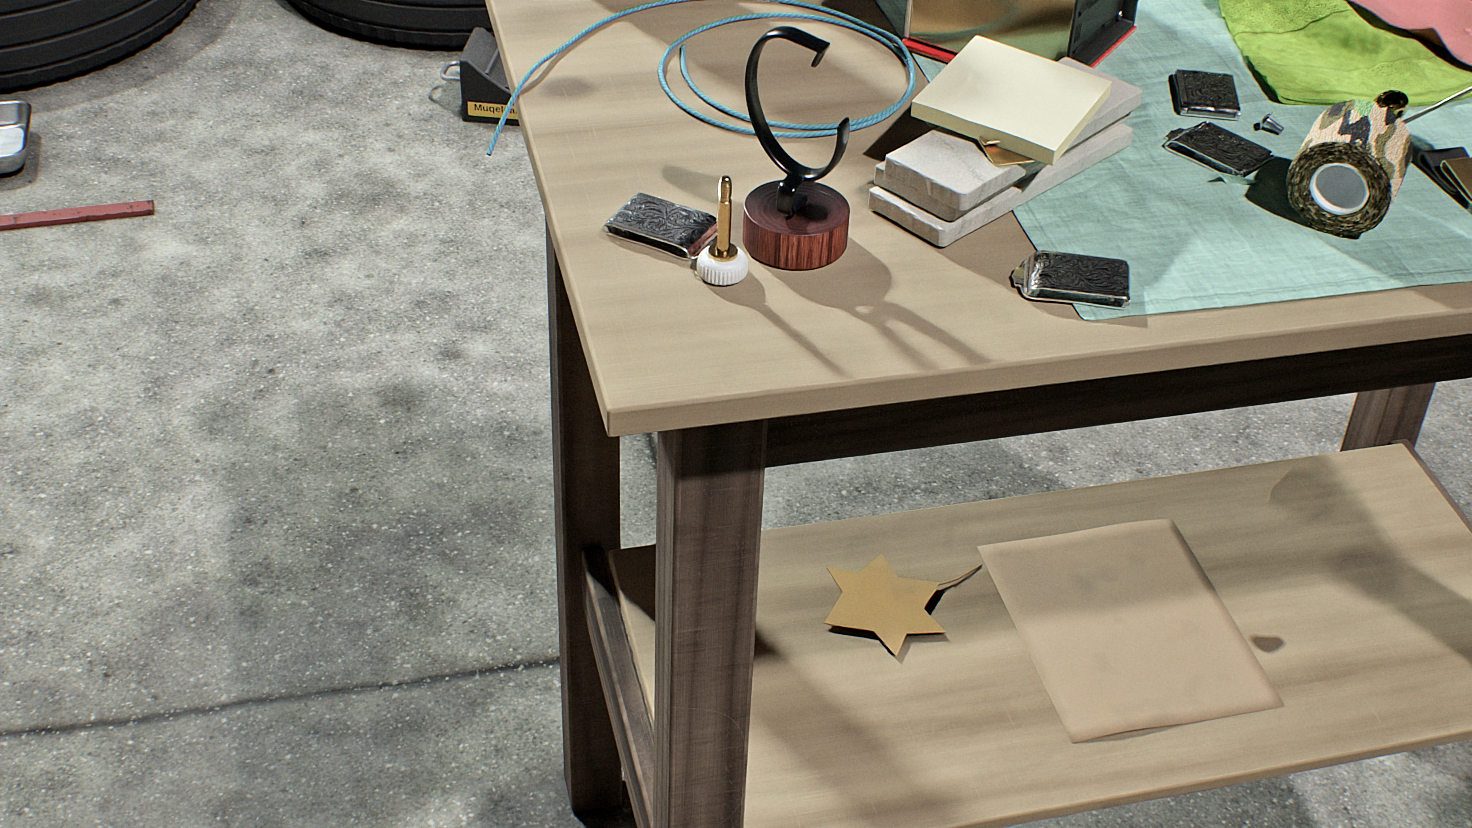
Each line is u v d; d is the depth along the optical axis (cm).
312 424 199.6
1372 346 95.0
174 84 256.5
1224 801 163.5
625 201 92.1
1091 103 92.9
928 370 82.2
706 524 89.8
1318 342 86.6
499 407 203.1
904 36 105.4
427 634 176.0
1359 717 128.5
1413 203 94.8
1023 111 91.8
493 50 250.8
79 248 224.2
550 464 196.0
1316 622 135.8
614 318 84.4
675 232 88.7
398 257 225.0
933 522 143.0
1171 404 94.1
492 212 233.5
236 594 179.0
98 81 256.6
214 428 198.4
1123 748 125.7
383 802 160.0
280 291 218.6
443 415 201.7
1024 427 92.6
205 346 209.7
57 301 215.4
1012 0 100.3
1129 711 128.0
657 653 99.5
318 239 227.4
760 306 85.5
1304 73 104.4
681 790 101.7
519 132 249.1
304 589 180.0
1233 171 96.1
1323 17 106.8
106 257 222.8
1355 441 157.9
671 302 85.5
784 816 120.1
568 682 149.8
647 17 107.7
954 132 92.4
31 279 218.7
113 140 244.2
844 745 125.1
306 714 167.4
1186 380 93.3
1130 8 107.0
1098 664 131.5
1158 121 100.3
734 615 94.2
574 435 134.1
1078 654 132.2
